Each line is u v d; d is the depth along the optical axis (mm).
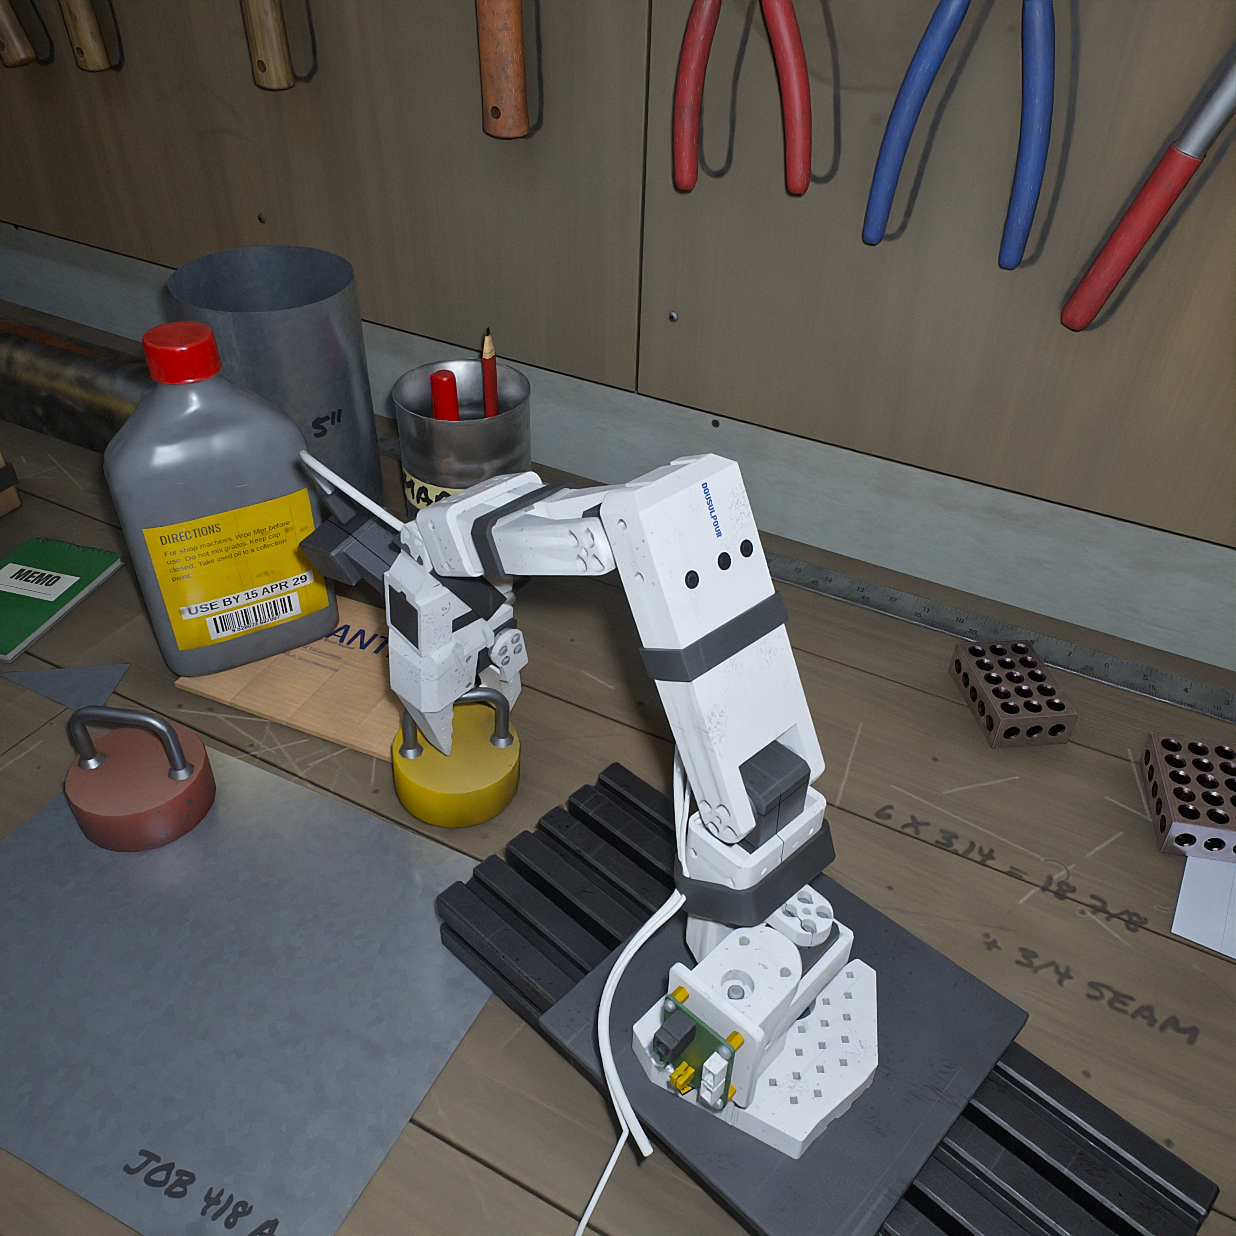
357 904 598
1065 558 808
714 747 404
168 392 632
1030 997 564
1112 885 621
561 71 754
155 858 620
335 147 880
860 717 725
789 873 442
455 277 892
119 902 597
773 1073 459
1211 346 654
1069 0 596
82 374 944
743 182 734
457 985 560
